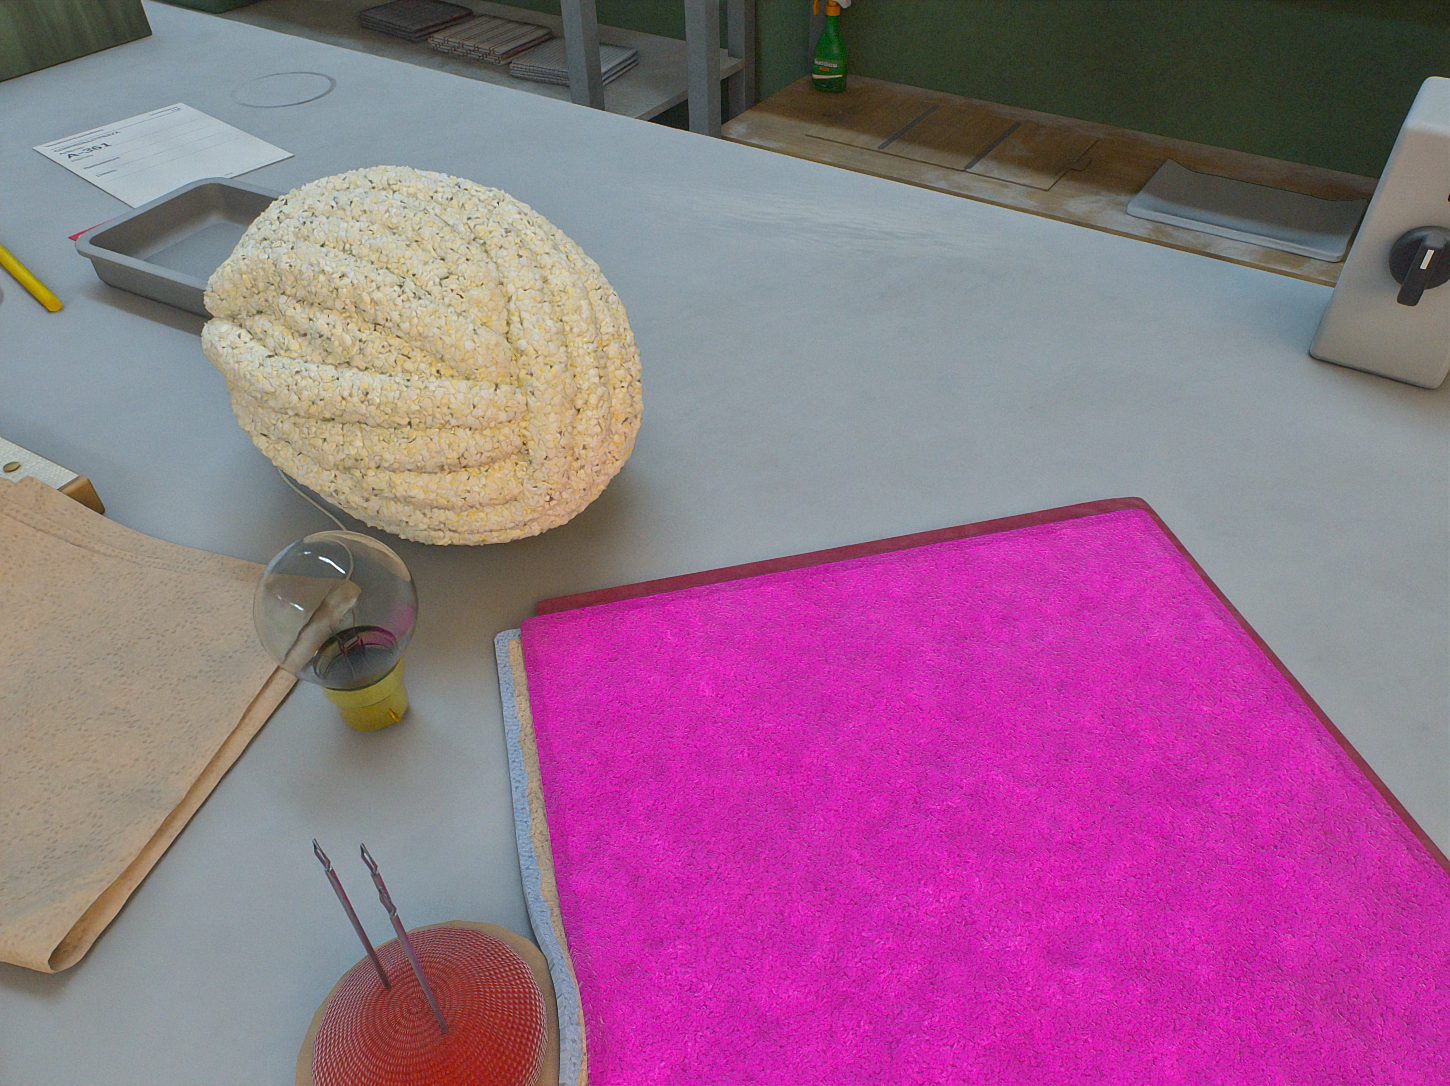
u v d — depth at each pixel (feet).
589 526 1.354
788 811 1.012
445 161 2.216
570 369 1.109
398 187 1.169
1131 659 1.146
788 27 8.554
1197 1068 0.833
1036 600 1.214
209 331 1.190
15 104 2.503
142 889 0.985
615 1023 0.849
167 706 1.127
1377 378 1.571
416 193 1.160
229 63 2.694
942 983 0.887
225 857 1.009
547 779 1.044
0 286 1.847
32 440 1.510
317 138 2.319
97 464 1.466
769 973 0.895
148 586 1.264
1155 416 1.510
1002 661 1.148
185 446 1.494
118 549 1.309
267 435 1.205
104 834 1.002
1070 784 1.030
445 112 2.421
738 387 1.580
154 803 1.025
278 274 1.106
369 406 1.064
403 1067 0.752
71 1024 0.894
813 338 1.679
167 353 1.676
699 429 1.504
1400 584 1.254
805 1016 0.867
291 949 0.940
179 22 2.956
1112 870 0.961
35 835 1.009
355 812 1.044
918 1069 0.836
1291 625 1.208
